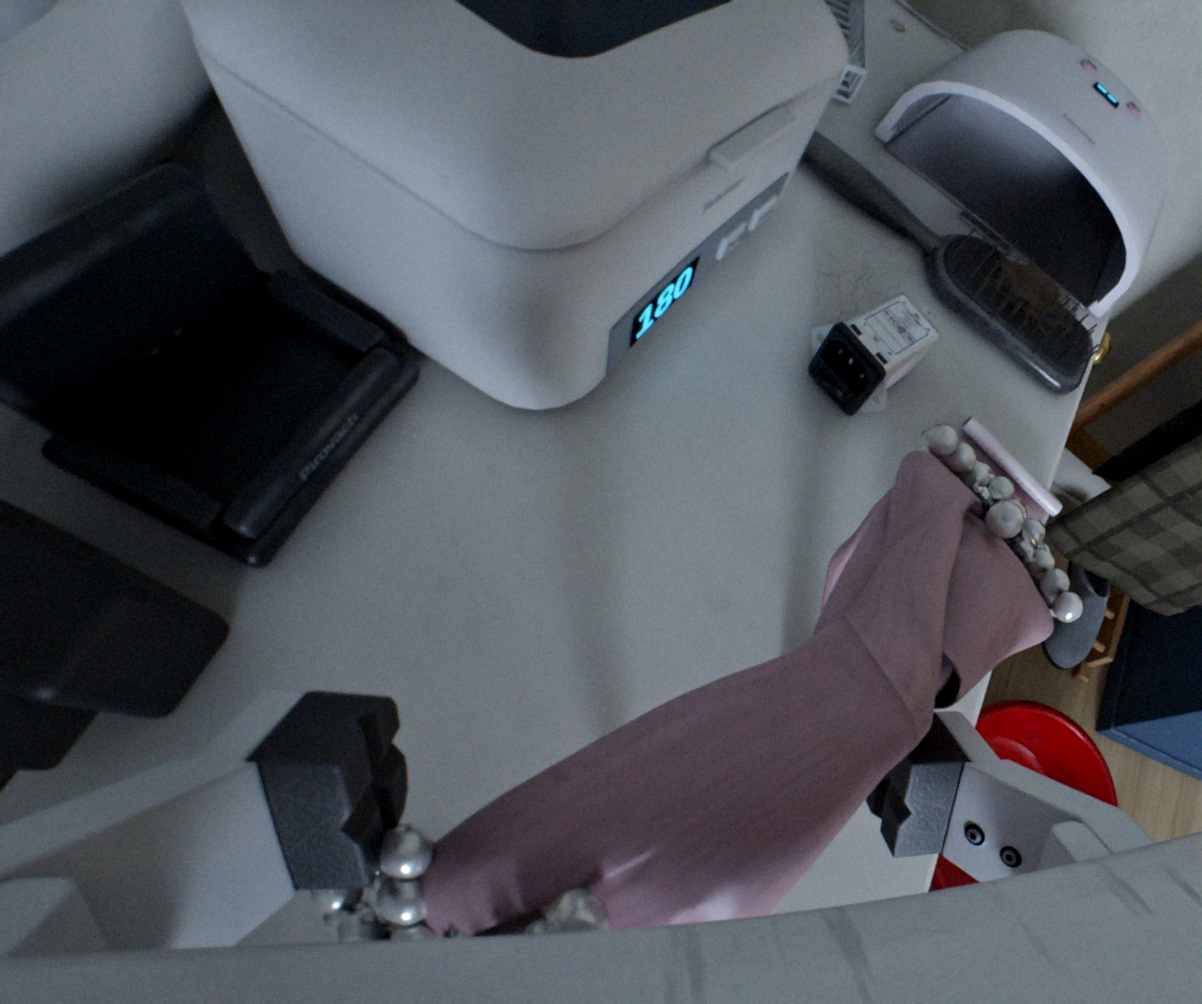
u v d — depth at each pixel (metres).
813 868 0.193
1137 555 0.965
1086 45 0.605
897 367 0.244
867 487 0.253
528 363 0.136
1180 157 0.712
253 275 0.089
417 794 0.116
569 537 0.166
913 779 0.083
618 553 0.177
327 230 0.092
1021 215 0.377
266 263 0.102
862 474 0.253
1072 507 1.372
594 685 0.161
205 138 0.088
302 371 0.104
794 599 0.218
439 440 0.139
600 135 0.105
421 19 0.075
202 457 0.083
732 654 0.197
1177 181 0.741
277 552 0.098
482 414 0.151
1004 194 0.371
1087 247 0.418
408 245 0.096
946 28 0.601
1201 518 0.860
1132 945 0.050
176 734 0.075
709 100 0.132
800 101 0.174
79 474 0.063
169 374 0.076
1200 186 0.741
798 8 0.158
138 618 0.060
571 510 0.168
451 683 0.130
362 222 0.090
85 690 0.052
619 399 0.187
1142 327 0.958
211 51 0.053
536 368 0.140
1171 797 1.378
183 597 0.075
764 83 0.149
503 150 0.089
